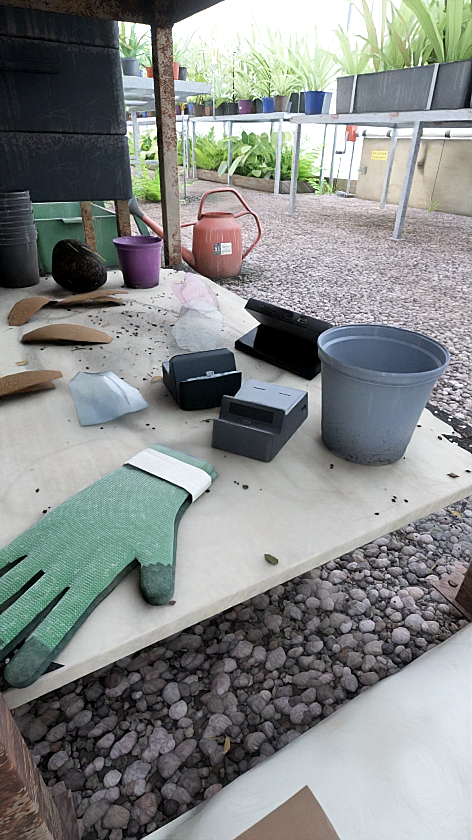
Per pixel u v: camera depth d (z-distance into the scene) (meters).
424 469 0.438
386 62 2.478
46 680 0.262
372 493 0.406
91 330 0.694
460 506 0.696
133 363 0.626
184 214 3.260
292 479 0.420
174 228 1.073
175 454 0.426
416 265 2.064
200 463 0.413
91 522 0.347
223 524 0.369
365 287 1.727
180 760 0.400
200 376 0.529
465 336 1.306
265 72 4.624
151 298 0.881
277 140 4.395
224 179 5.583
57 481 0.409
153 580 0.305
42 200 0.981
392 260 2.143
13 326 0.735
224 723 0.424
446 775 0.296
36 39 0.857
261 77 4.869
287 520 0.375
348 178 4.516
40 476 0.415
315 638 0.499
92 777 0.390
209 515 0.377
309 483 0.416
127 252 0.888
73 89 0.917
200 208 1.697
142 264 0.902
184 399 0.512
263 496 0.399
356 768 0.305
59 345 0.673
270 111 4.540
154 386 0.570
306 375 0.596
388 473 0.432
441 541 0.633
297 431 0.490
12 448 0.450
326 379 0.422
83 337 0.675
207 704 0.442
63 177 0.980
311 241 2.498
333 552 0.354
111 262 1.881
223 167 5.439
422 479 0.425
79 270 0.856
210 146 6.122
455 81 2.118
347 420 0.419
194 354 0.530
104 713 0.431
